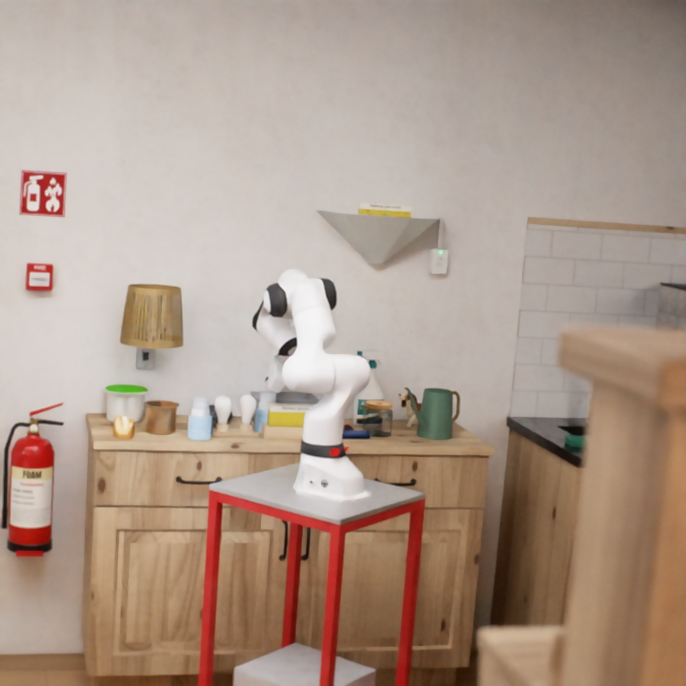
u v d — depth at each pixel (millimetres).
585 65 4646
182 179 4363
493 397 4748
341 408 3587
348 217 4365
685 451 1008
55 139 4244
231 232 4429
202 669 3682
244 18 4333
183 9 4281
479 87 4564
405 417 4677
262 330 4193
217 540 3634
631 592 1051
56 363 4352
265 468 4140
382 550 4278
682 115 4766
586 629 1130
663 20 4693
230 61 4343
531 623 4490
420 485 4275
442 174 4578
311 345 3585
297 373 3526
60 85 4222
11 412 4339
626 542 1064
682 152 4787
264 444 4117
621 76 4686
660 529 1013
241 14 4329
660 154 4767
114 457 4018
